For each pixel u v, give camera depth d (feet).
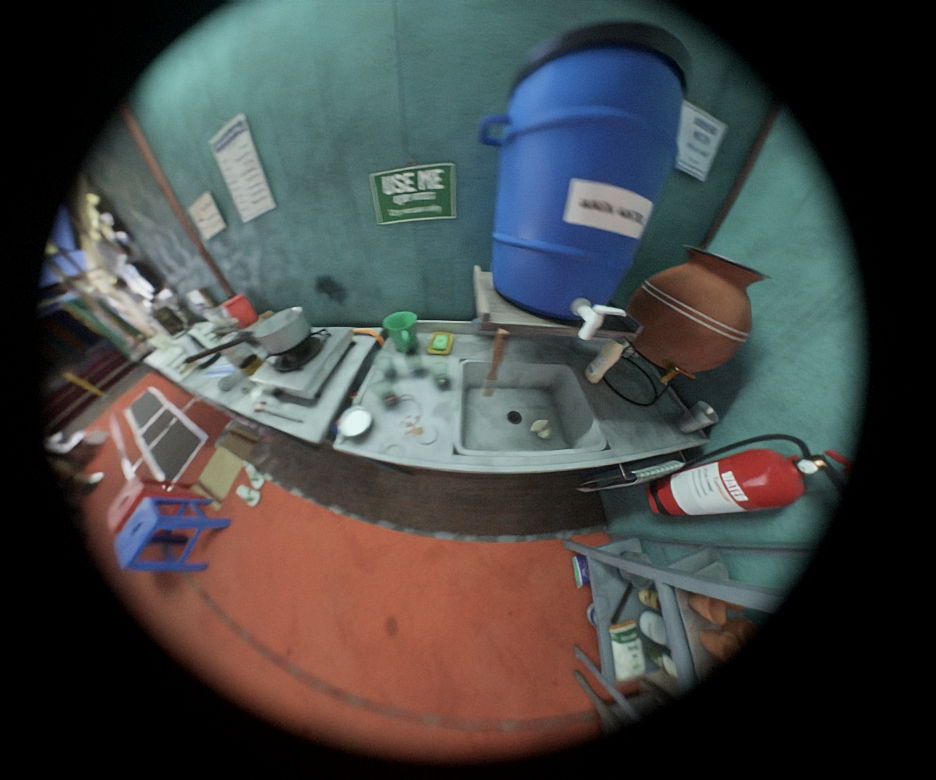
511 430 1.663
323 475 2.672
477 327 2.076
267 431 1.614
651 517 1.196
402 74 0.533
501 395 2.002
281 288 1.959
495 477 2.752
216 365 1.742
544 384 1.969
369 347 1.949
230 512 1.702
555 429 1.619
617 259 0.555
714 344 0.571
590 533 1.786
